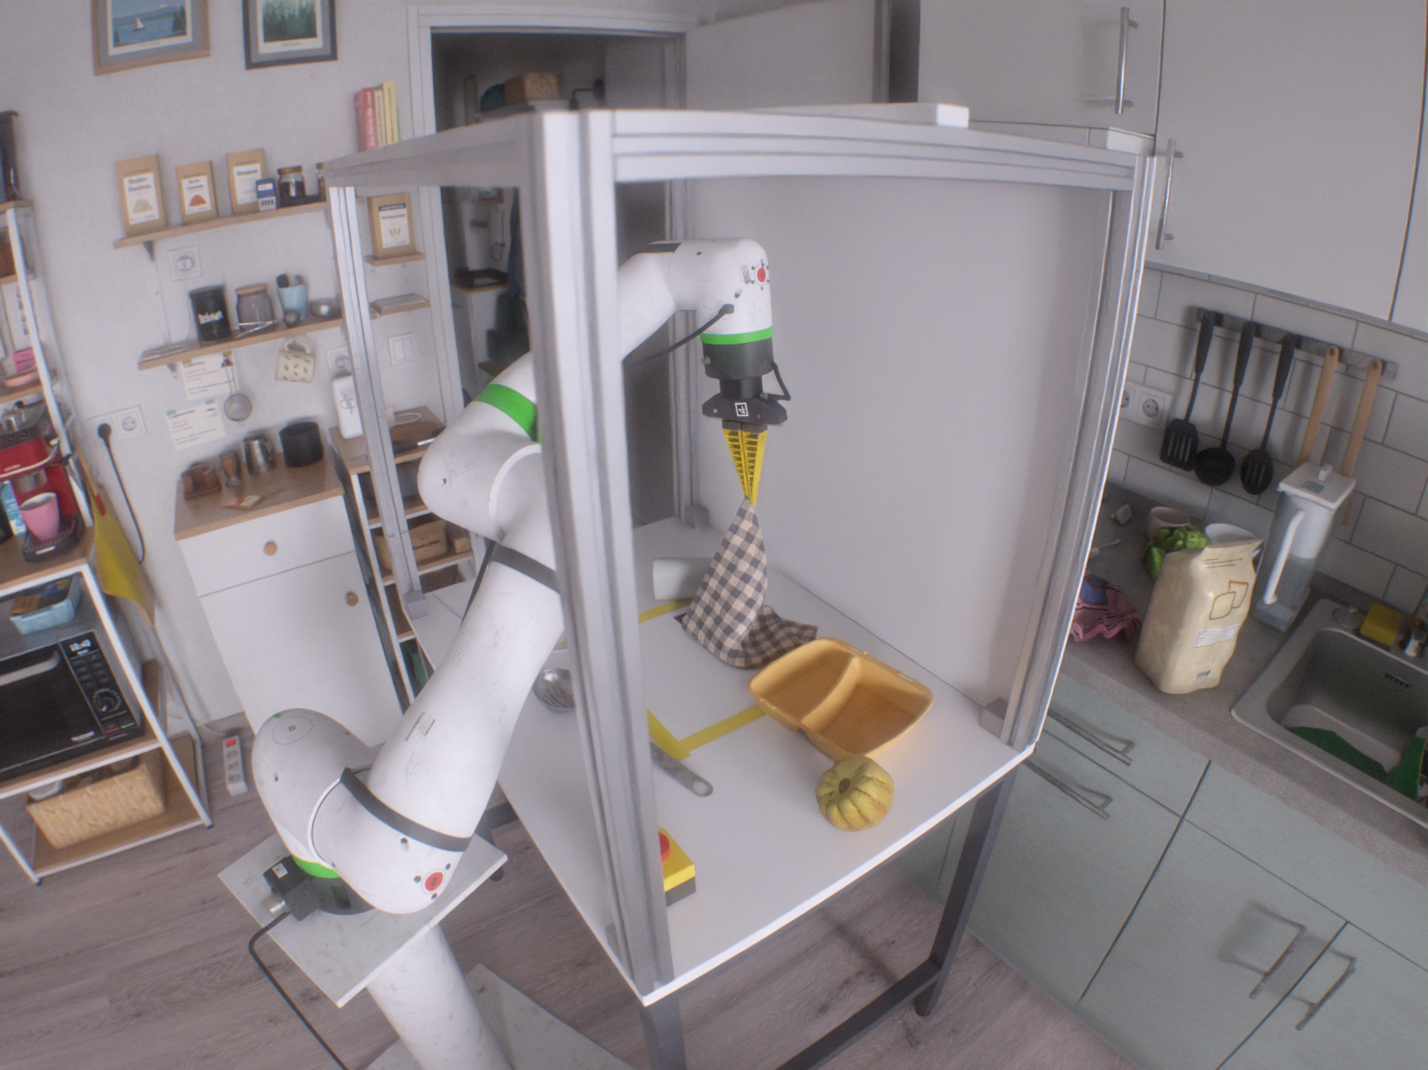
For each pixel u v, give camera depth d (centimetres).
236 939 146.6
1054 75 110.3
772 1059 133.2
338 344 195.0
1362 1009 77.1
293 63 156.8
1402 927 72.0
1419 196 72.1
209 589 161.5
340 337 194.7
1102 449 83.4
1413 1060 69.2
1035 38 110.4
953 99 127.9
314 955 75.7
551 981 148.2
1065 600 91.6
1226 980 97.5
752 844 89.8
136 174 138.6
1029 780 125.7
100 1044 112.1
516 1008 140.3
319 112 167.7
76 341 150.3
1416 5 62.3
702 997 146.3
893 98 177.4
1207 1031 101.6
